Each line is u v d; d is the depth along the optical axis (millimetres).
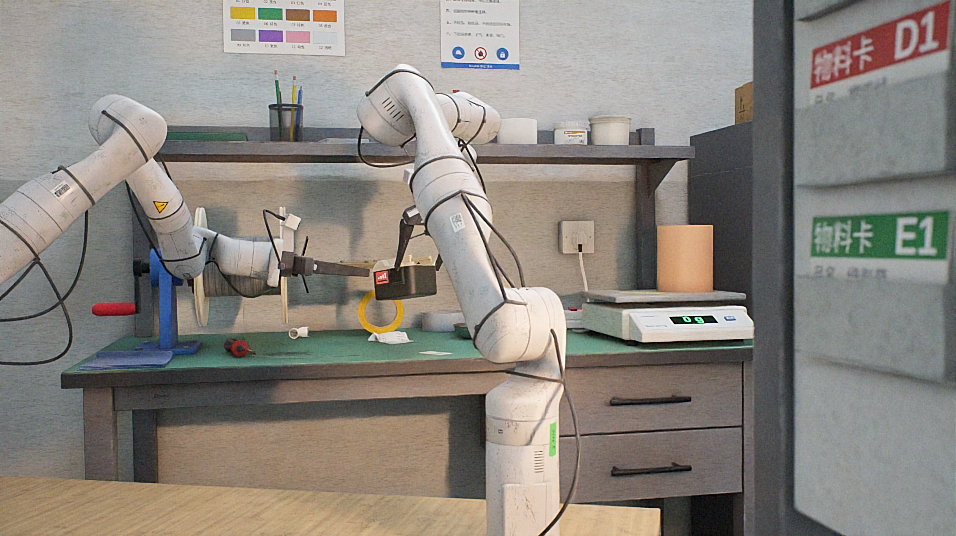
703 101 2574
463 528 1268
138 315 2240
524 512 1132
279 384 1759
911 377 502
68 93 2238
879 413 530
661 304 2090
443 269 2437
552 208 2494
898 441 514
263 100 2332
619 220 2533
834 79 561
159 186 1623
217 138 2066
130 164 1494
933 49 475
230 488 1489
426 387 1817
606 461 1887
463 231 1195
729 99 2589
